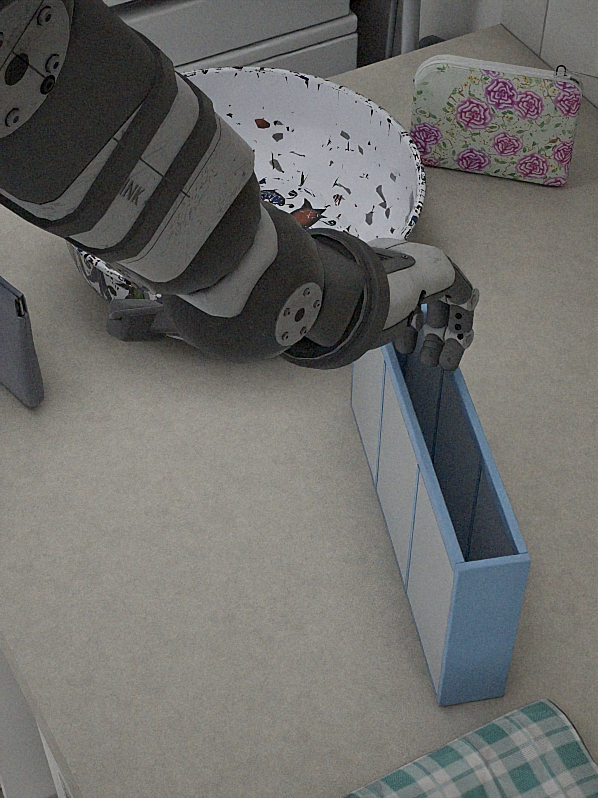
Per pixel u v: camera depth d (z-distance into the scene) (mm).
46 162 411
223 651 857
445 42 1285
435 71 1100
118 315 698
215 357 638
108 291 986
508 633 790
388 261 728
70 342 1029
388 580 893
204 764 808
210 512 927
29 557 902
